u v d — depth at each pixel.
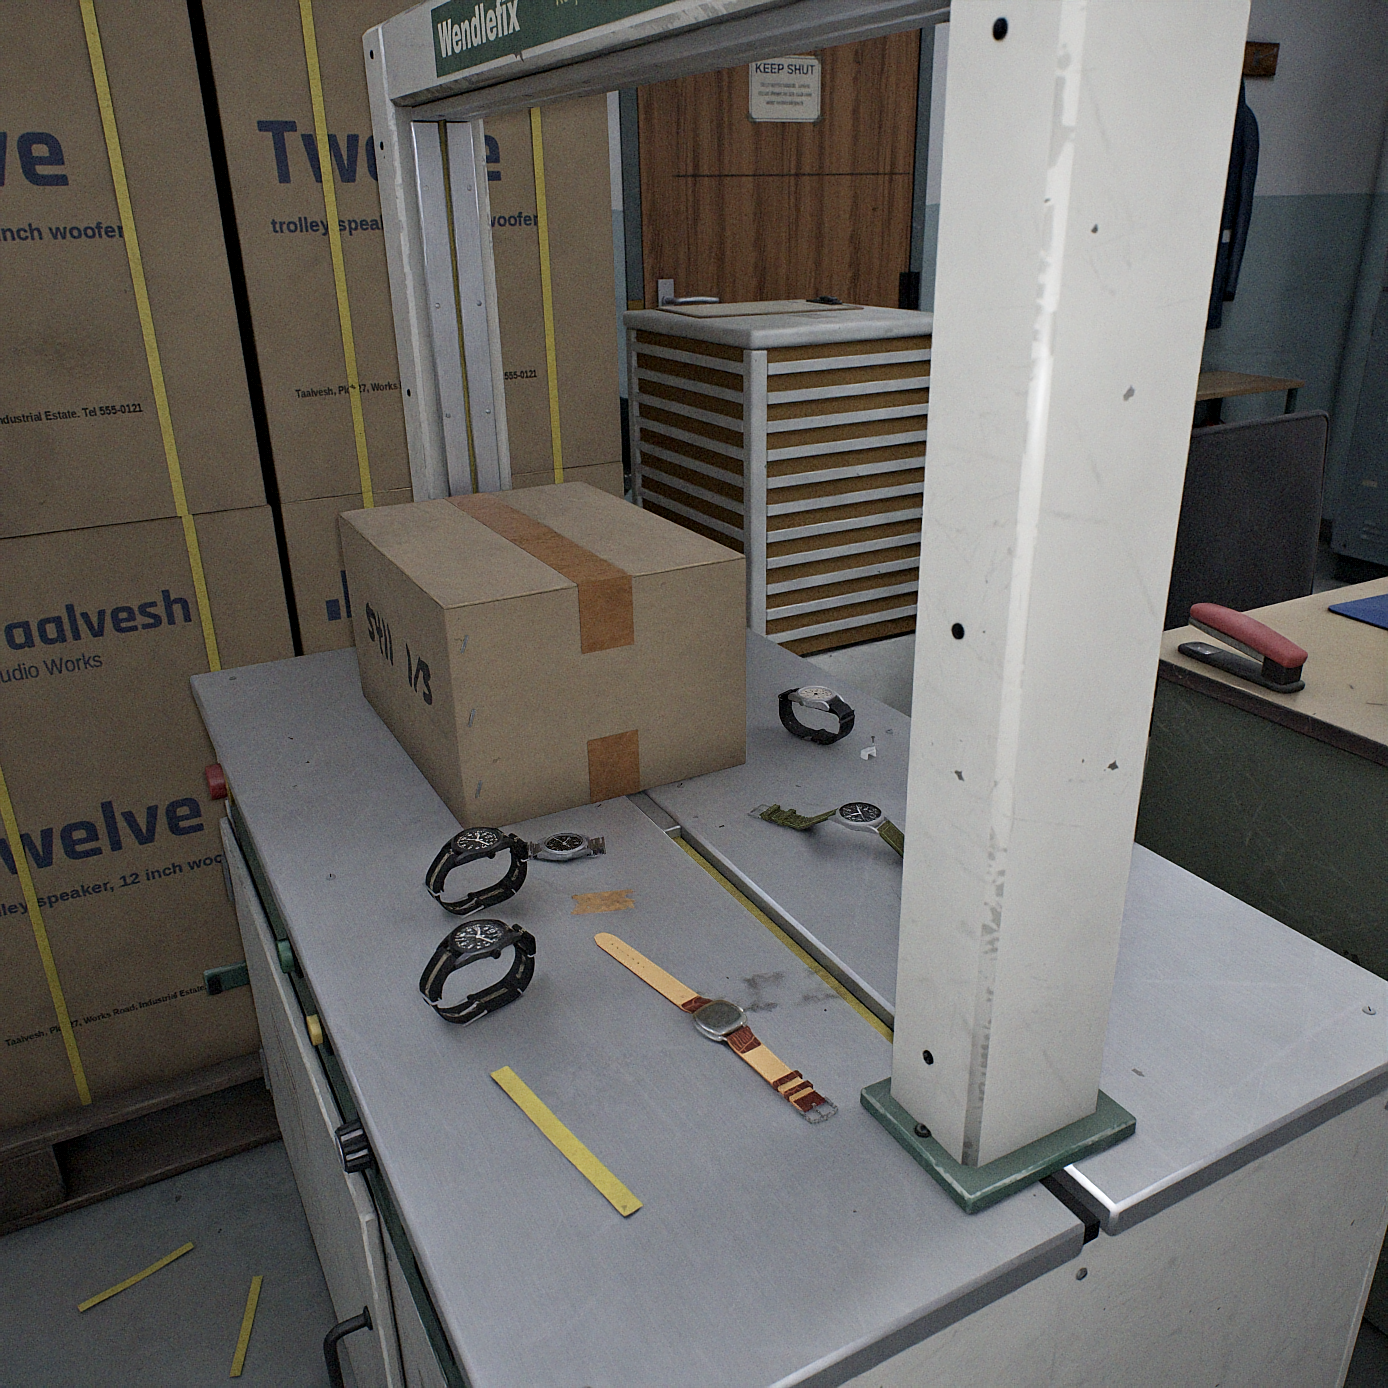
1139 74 0.438
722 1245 0.594
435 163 1.162
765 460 1.905
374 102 1.173
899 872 0.919
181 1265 1.518
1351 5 3.773
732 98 2.911
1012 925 0.569
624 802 1.036
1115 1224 0.616
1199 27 0.444
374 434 1.490
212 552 1.444
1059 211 0.444
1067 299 0.458
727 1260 0.586
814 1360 0.534
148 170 1.282
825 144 3.069
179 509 1.408
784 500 1.957
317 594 1.522
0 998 1.501
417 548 1.068
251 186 1.335
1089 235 0.452
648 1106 0.687
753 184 3.011
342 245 1.400
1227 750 1.311
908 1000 0.638
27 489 1.326
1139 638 0.544
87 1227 1.578
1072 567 0.508
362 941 0.847
